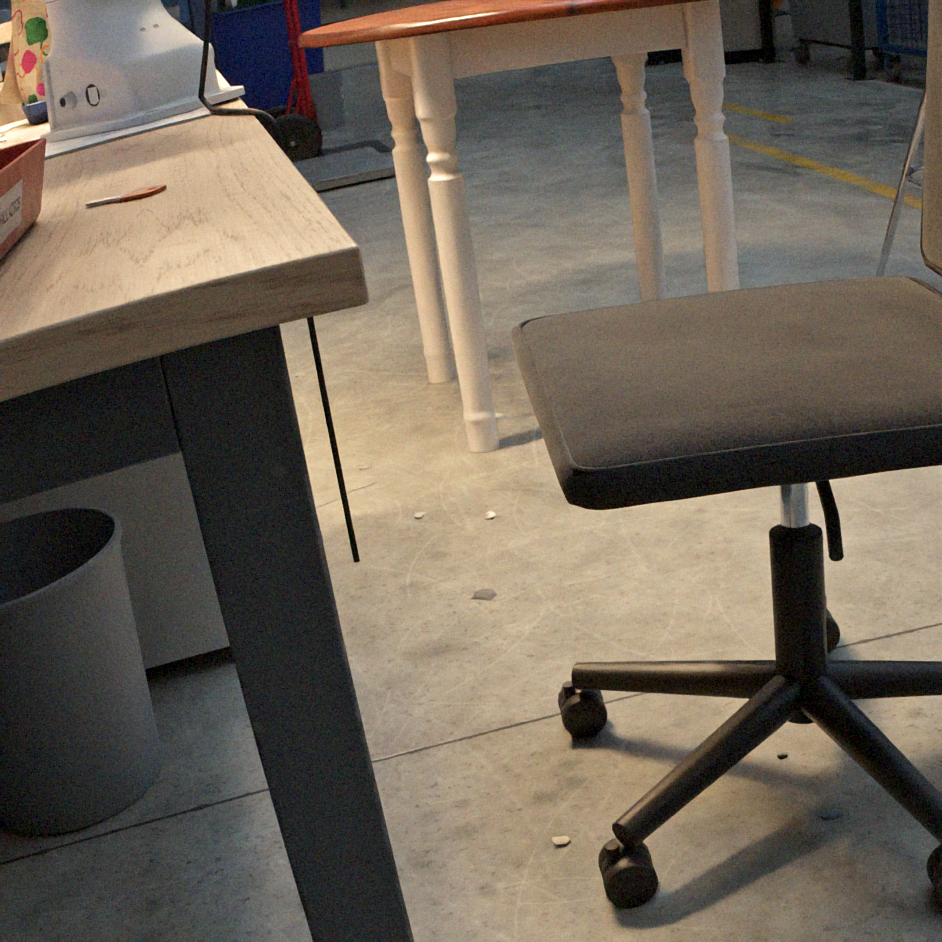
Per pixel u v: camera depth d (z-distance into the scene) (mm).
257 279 505
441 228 2101
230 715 1732
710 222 2209
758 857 1401
